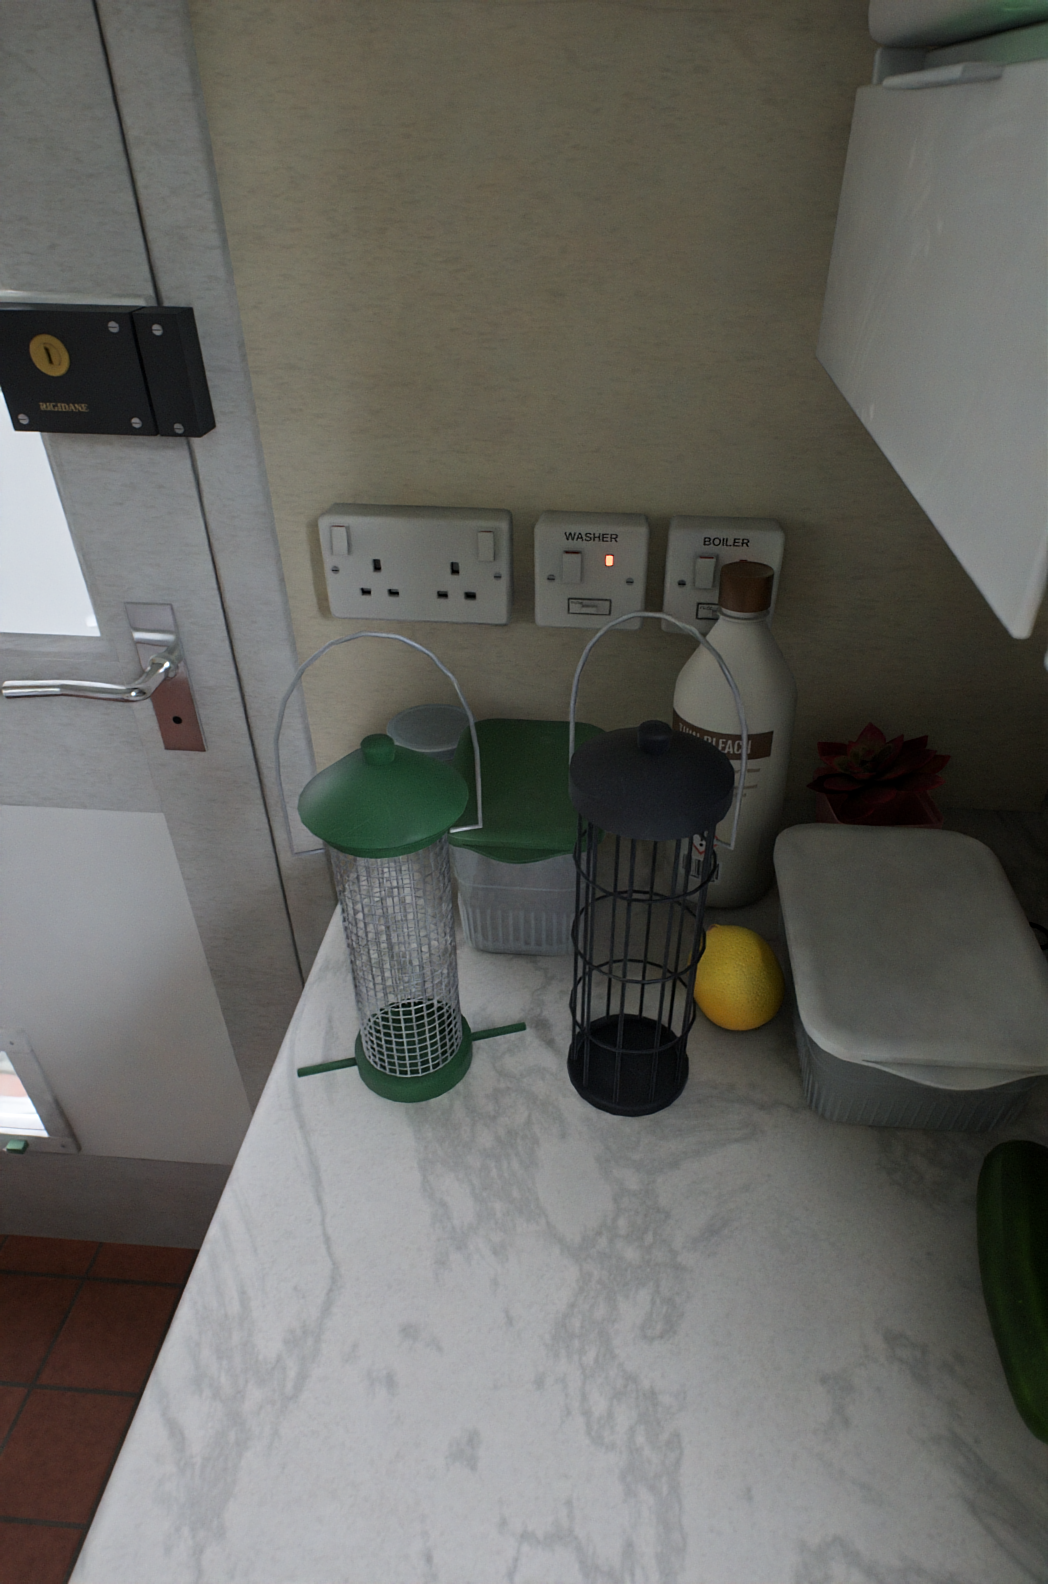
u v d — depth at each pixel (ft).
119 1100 4.062
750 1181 1.839
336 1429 1.482
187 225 2.063
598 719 2.771
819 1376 1.554
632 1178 1.841
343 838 1.549
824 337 1.750
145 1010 3.700
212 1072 3.901
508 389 2.257
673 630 2.469
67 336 2.123
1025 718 2.671
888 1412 1.512
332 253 2.116
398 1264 1.697
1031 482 0.816
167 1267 4.703
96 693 2.599
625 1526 1.384
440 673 2.719
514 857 2.024
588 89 1.913
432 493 2.416
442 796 1.613
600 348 2.190
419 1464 1.445
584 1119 1.949
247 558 2.506
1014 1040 1.766
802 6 1.816
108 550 2.577
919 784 2.387
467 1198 1.803
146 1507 1.395
